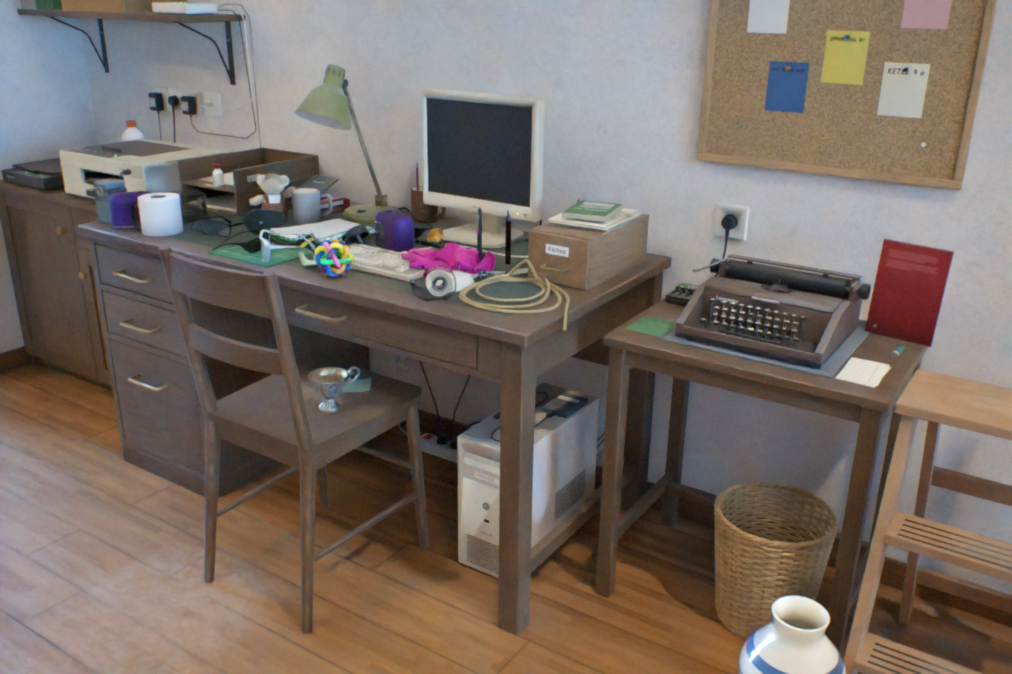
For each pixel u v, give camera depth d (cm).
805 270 202.6
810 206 212.5
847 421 222.8
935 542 164.6
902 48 191.2
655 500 237.7
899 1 188.9
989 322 198.5
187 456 262.1
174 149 303.1
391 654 202.0
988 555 160.8
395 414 216.2
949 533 167.3
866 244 208.0
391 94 271.3
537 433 222.9
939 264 190.0
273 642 205.1
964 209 194.7
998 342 198.6
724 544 204.4
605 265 211.4
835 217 210.1
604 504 213.7
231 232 250.2
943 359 206.0
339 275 214.1
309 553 203.0
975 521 212.7
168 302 245.8
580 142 241.0
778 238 219.0
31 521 249.9
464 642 206.1
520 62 244.0
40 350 341.0
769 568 197.0
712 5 209.7
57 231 305.5
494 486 218.9
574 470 239.5
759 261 207.9
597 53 230.9
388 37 265.8
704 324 199.4
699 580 229.2
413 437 227.0
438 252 214.8
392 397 220.9
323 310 212.7
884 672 165.9
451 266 215.1
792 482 235.7
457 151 241.6
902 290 195.7
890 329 199.5
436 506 260.2
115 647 202.8
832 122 203.2
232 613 214.4
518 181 233.7
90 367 324.6
